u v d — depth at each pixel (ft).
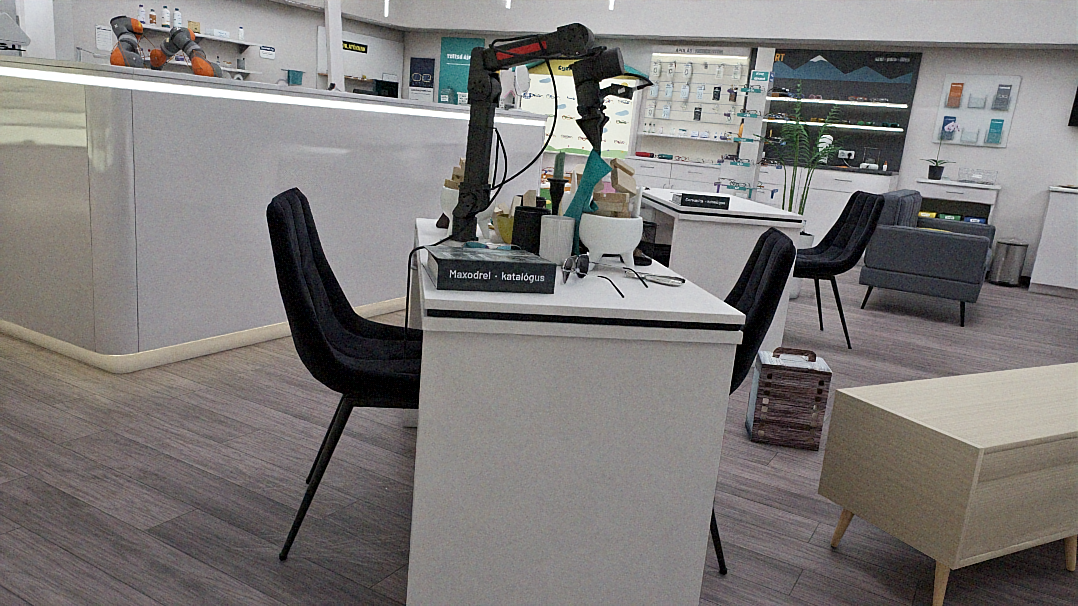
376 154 12.802
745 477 8.609
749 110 20.841
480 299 4.694
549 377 4.873
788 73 26.840
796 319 16.660
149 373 10.075
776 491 8.338
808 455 9.391
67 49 21.763
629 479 5.125
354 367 5.987
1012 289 23.294
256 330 11.638
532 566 5.158
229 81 10.204
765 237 7.125
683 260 12.308
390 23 32.119
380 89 32.359
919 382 7.498
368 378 5.946
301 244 6.479
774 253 6.492
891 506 6.589
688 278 12.384
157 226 9.771
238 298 11.008
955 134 24.692
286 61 29.592
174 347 10.525
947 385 7.487
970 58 24.253
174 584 5.865
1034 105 23.630
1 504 6.754
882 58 25.365
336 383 5.944
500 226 6.845
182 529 6.596
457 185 6.969
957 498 6.091
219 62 26.725
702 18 26.780
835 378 12.642
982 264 16.992
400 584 6.098
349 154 12.291
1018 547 6.537
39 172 9.771
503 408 4.871
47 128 9.548
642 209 14.585
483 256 5.111
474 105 6.236
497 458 4.942
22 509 6.703
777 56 26.938
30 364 10.026
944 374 13.481
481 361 4.778
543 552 5.147
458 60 33.378
